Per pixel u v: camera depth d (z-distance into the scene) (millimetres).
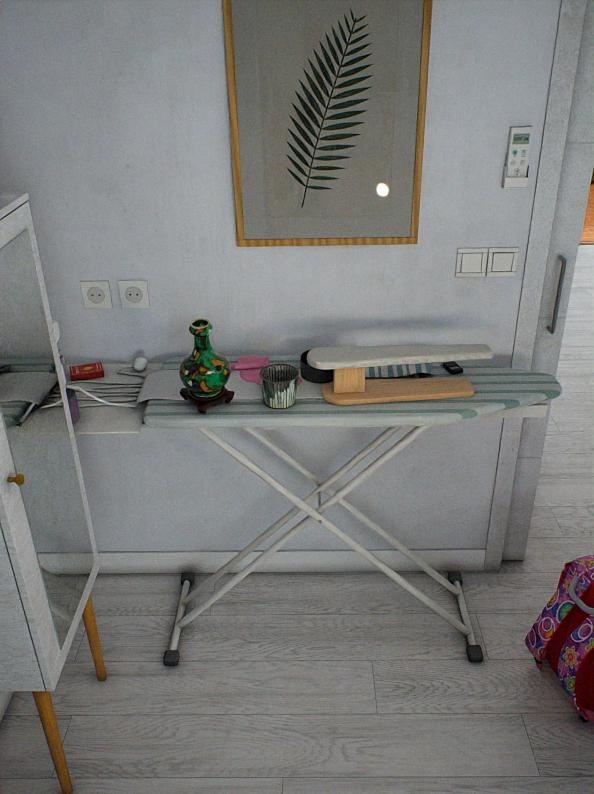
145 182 1929
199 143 1879
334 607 2417
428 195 1939
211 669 2199
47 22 1747
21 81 1811
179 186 1933
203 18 1740
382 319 2113
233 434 2308
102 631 2341
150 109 1840
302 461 2356
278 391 1799
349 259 2027
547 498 2927
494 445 2320
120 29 1753
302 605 2427
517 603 2418
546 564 2583
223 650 2263
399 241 1979
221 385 1789
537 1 1717
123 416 1870
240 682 2154
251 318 2115
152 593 2490
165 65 1791
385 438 2084
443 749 1949
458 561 2540
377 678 2158
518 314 2093
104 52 1778
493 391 1898
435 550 2519
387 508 2445
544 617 1991
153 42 1766
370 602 2434
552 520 2802
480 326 2121
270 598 2459
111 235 1999
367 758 1929
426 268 2037
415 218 1948
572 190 1962
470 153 1886
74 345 2162
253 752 1951
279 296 2081
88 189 1939
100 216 1974
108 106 1838
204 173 1916
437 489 2406
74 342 2157
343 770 1900
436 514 2456
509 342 2145
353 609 2407
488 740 1970
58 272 2052
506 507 2427
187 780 1883
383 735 1989
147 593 2490
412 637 2296
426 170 1908
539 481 3032
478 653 2197
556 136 1854
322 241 1981
